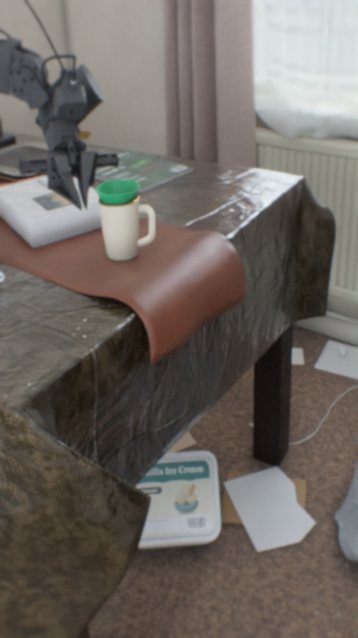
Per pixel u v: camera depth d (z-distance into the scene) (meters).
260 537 1.674
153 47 2.585
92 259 1.268
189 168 1.710
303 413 2.111
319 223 1.669
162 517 1.540
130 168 1.739
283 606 1.508
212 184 1.620
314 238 1.685
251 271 1.433
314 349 2.432
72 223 1.360
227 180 1.640
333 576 1.571
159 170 1.709
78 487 0.898
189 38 2.274
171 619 1.495
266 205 1.459
